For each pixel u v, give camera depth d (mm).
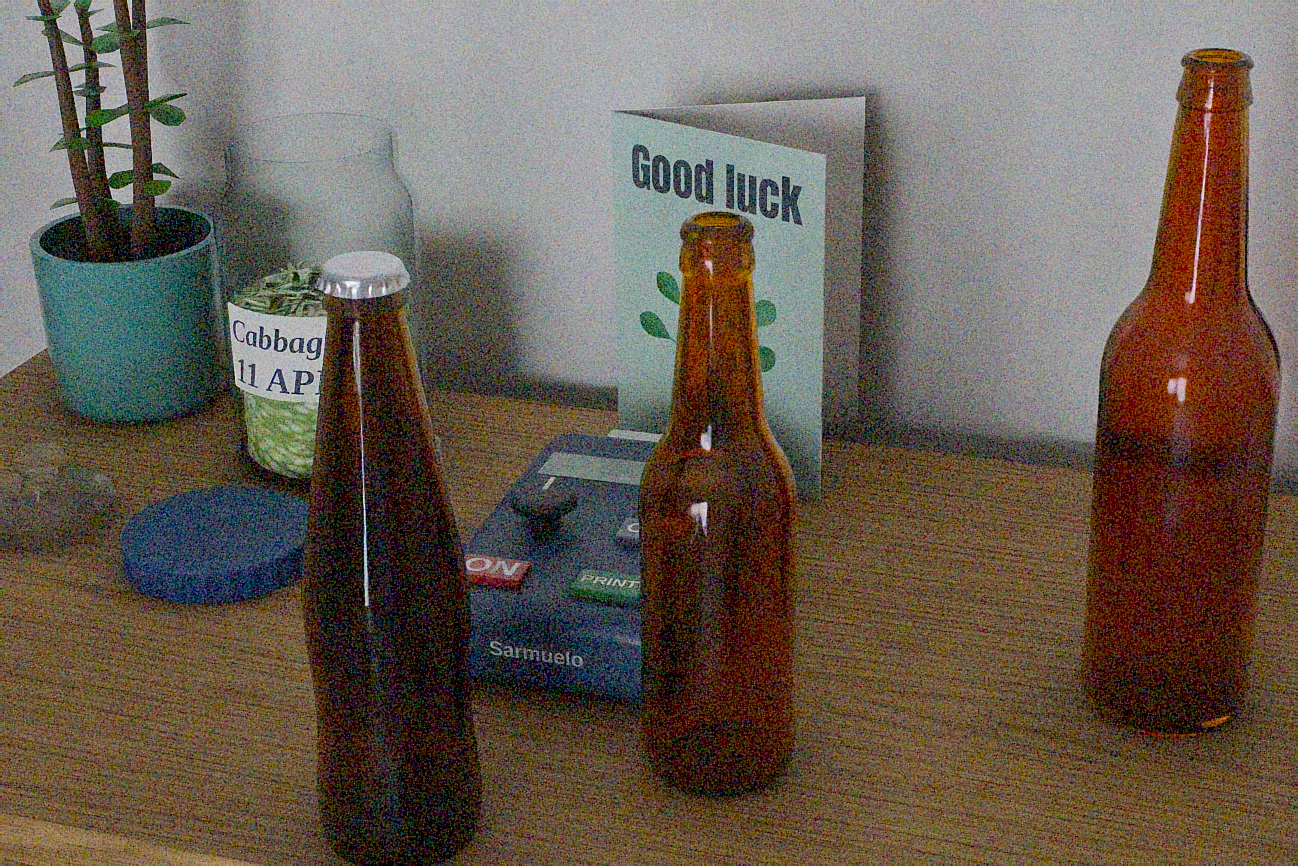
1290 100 1075
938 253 1163
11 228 1348
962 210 1150
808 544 1064
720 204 1082
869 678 952
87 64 1159
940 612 1002
